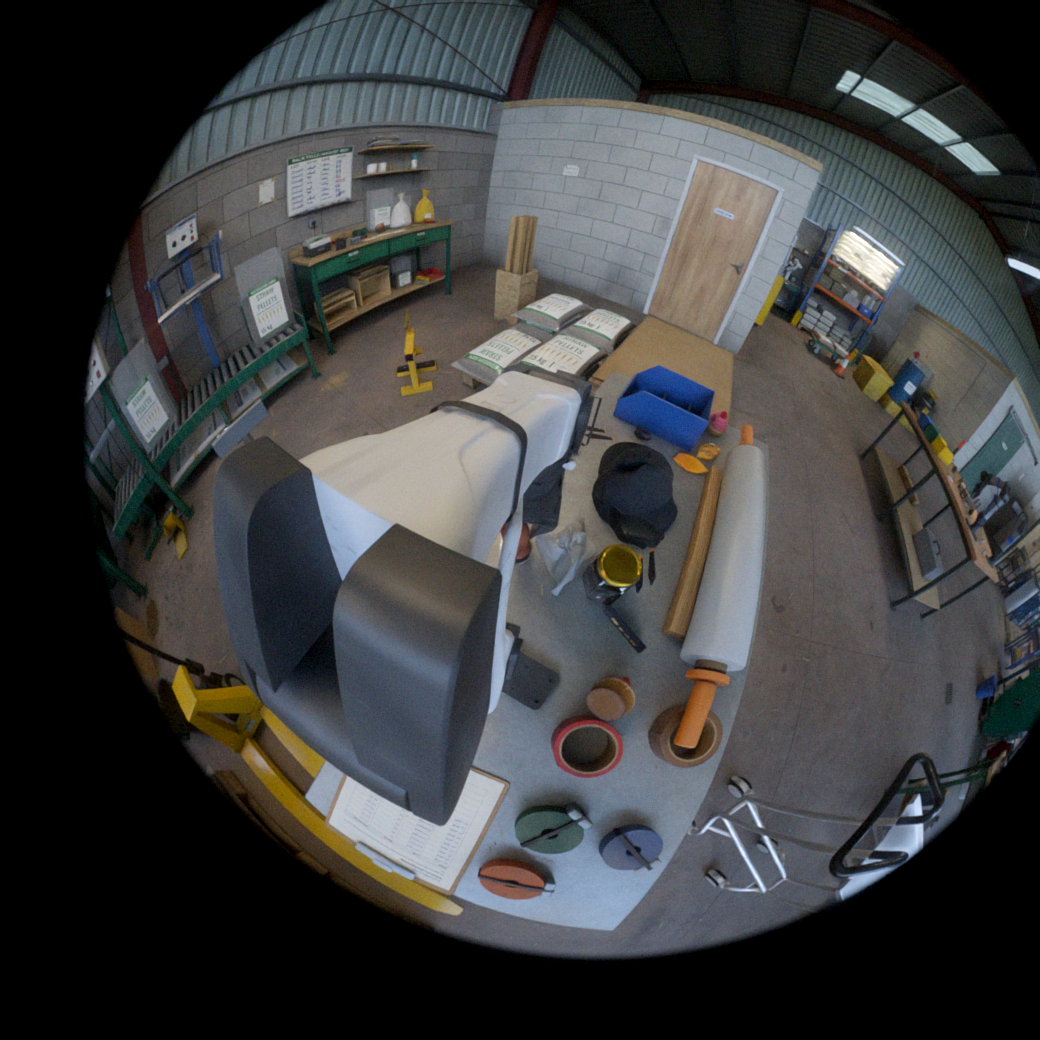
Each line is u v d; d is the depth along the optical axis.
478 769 0.219
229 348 1.079
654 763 0.270
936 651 1.016
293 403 1.439
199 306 0.552
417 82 1.118
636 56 2.781
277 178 0.690
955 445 2.880
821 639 1.188
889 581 1.527
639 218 2.832
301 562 0.052
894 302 4.937
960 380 2.914
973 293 3.136
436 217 2.675
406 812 0.116
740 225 2.453
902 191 3.042
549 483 0.339
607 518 0.554
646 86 4.016
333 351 1.880
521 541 0.414
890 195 3.351
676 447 0.749
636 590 0.478
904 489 2.103
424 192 2.021
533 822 0.160
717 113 4.145
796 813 0.243
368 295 2.239
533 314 2.148
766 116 3.654
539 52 1.604
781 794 0.534
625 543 0.540
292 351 1.562
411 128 1.488
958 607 1.336
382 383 1.790
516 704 0.310
